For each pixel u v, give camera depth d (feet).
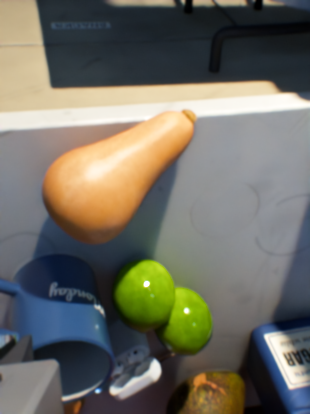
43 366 0.519
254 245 1.606
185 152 1.338
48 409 0.473
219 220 1.510
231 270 1.653
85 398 1.894
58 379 0.528
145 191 1.199
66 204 1.116
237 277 1.680
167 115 1.198
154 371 1.557
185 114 1.212
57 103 1.361
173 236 1.509
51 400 0.488
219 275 1.655
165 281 1.431
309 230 1.619
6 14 1.856
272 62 1.626
